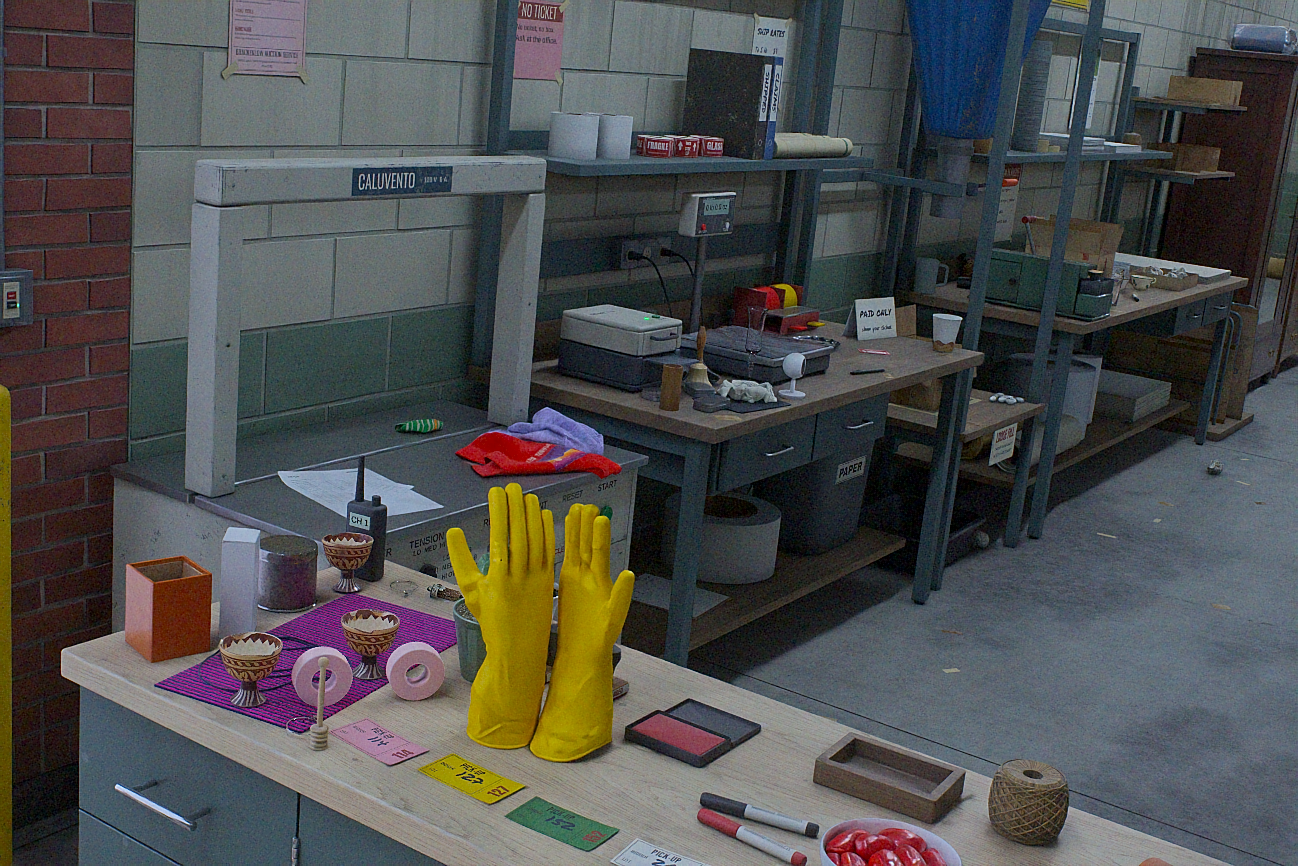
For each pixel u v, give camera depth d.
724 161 4.335
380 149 3.689
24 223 2.952
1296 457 7.811
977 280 5.058
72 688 3.284
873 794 1.775
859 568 5.469
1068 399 6.728
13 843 3.207
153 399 3.294
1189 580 5.698
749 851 1.647
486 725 1.817
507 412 3.730
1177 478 7.159
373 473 3.255
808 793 1.788
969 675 4.608
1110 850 1.725
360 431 3.569
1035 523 5.990
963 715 4.321
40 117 2.931
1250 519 6.592
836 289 5.796
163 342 3.287
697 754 1.827
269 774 1.774
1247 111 8.652
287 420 3.630
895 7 5.692
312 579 2.178
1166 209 9.039
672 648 3.872
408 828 1.655
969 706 4.386
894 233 5.962
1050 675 4.669
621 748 1.854
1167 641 5.051
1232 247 8.806
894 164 5.968
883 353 4.795
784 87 5.165
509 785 1.735
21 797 3.231
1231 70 8.663
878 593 5.234
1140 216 8.669
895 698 4.390
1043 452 5.929
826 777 1.804
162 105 3.151
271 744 1.777
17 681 3.167
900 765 1.850
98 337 3.146
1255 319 8.136
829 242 5.668
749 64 4.449
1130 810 3.856
